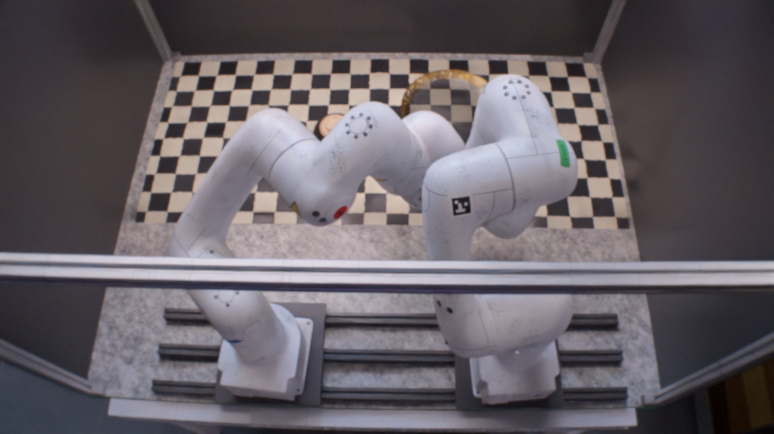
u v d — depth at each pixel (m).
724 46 0.749
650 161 1.013
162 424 1.643
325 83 1.257
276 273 0.437
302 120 1.213
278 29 1.233
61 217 0.897
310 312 0.998
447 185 0.594
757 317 0.675
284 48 1.286
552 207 1.110
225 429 1.637
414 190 0.789
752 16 0.675
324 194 0.643
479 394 0.925
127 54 1.113
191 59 1.301
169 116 1.227
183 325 1.017
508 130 0.627
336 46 1.279
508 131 0.627
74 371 0.930
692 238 0.855
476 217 0.606
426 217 0.627
